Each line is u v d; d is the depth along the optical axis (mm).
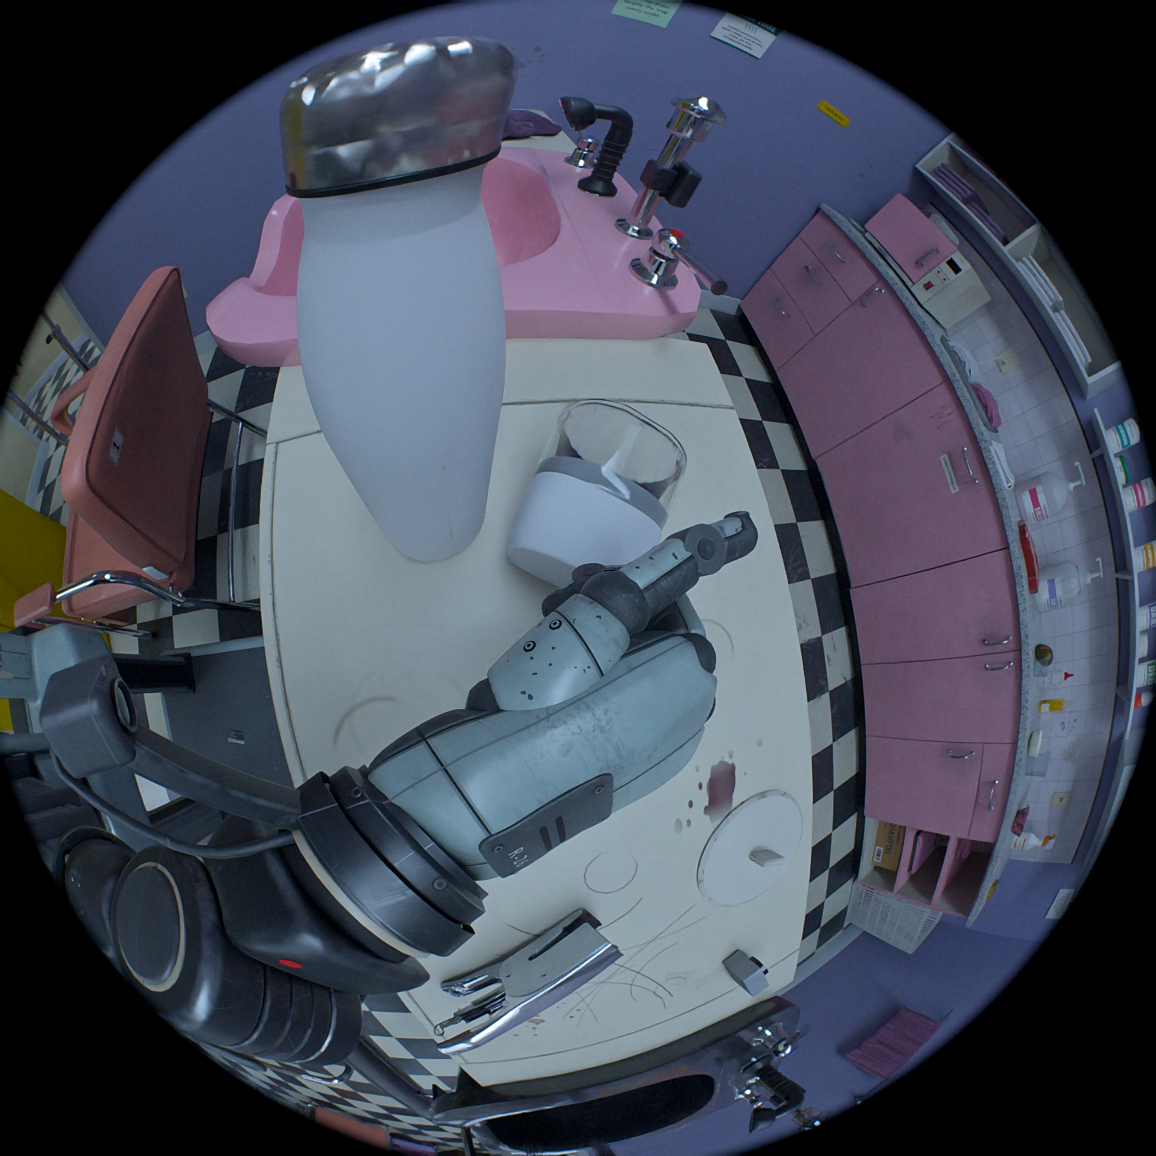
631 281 295
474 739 89
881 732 1191
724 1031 197
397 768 86
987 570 717
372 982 53
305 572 226
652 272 289
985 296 481
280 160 351
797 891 271
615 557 196
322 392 84
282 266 300
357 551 237
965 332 723
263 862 56
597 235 303
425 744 90
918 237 529
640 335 317
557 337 302
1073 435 358
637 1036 201
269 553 221
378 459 111
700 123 147
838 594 1451
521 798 86
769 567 313
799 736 295
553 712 95
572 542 192
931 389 781
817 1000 783
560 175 327
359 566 236
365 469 118
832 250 864
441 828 79
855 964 898
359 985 52
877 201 634
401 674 232
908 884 914
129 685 383
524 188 353
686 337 1496
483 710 100
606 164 278
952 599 871
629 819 249
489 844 81
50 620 271
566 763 91
